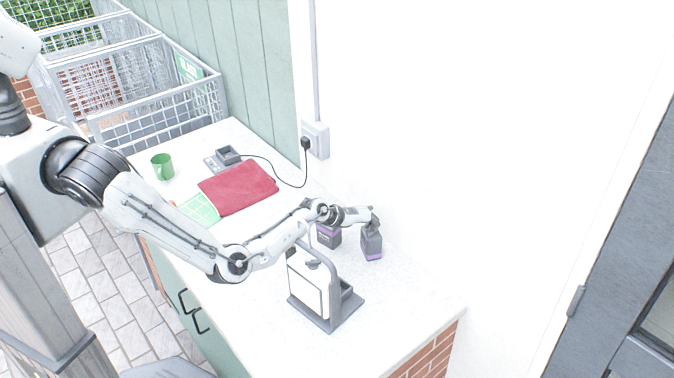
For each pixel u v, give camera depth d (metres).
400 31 1.149
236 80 2.023
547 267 1.093
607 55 0.800
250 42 1.785
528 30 0.891
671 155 0.792
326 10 1.339
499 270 1.222
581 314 1.080
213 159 1.908
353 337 1.298
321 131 1.567
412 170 1.332
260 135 2.073
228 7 1.808
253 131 2.114
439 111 1.157
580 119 0.883
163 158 1.859
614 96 0.818
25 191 0.926
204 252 1.042
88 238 2.746
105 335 2.251
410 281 1.440
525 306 1.202
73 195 0.930
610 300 1.004
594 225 0.955
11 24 0.847
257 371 1.228
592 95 0.847
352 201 1.663
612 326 1.027
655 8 0.718
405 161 1.340
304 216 1.241
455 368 1.584
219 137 2.061
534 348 1.240
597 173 0.901
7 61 0.852
